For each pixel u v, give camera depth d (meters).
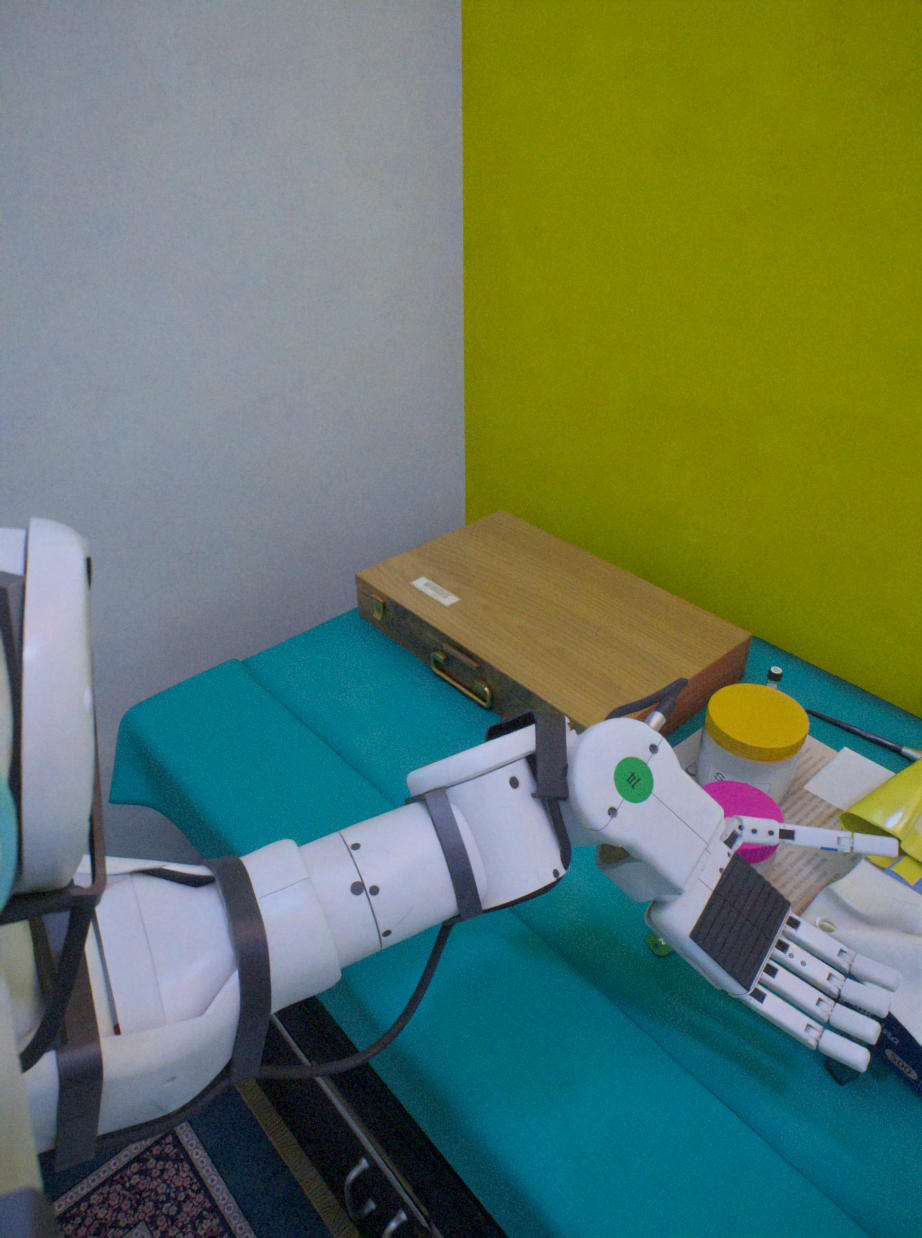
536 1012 0.686
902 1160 0.594
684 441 1.088
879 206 0.810
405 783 0.893
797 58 0.813
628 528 1.222
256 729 0.965
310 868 0.489
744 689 0.871
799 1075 0.643
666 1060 0.653
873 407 0.890
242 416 1.122
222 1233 1.352
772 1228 0.562
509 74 1.067
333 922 0.477
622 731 0.546
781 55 0.822
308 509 1.263
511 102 1.082
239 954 0.446
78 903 0.276
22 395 0.928
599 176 1.028
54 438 0.970
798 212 0.868
